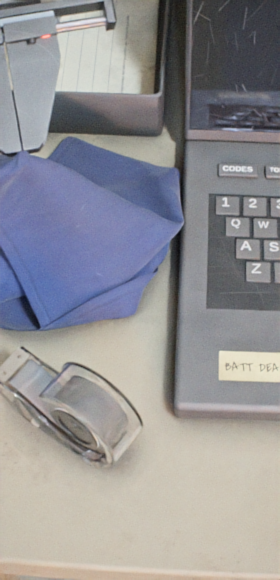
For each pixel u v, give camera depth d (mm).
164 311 768
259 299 746
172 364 745
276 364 717
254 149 820
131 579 679
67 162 841
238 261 764
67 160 842
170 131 860
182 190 806
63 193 708
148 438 715
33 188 703
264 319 737
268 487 692
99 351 752
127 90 877
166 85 888
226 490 692
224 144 823
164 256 783
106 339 757
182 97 880
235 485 694
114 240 738
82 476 701
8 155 690
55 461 708
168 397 731
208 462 704
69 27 686
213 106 806
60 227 725
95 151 838
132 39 911
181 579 671
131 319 765
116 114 836
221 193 798
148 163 827
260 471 699
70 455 710
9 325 759
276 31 761
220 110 807
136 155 847
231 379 713
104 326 763
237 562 665
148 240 751
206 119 814
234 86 793
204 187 801
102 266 745
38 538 679
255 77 787
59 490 696
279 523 678
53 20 672
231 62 780
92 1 680
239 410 703
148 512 686
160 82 822
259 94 796
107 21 684
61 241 735
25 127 678
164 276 784
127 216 739
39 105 678
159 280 783
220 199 792
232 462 703
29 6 676
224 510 685
